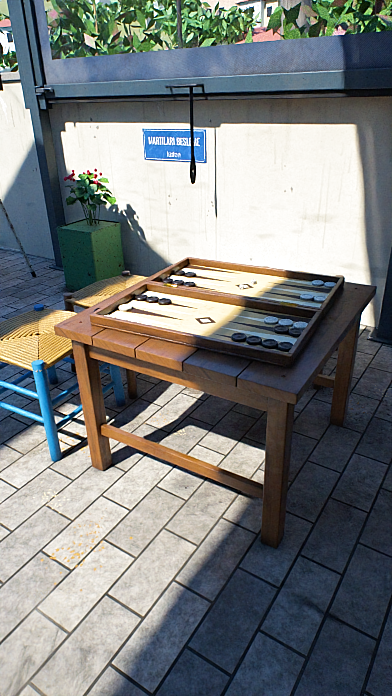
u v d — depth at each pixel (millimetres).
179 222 2401
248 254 2259
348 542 1089
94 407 1217
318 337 1031
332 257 2041
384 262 1931
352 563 1041
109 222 2518
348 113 1782
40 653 889
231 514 1170
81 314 1173
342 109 1788
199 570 1035
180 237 2436
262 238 2185
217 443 1409
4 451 1402
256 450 1377
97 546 1097
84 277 2471
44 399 1270
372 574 1016
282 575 1019
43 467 1337
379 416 1504
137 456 1367
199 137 2150
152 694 823
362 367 1771
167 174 2325
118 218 2612
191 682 839
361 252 1965
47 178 2638
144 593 991
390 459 1329
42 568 1050
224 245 2312
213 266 1439
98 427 1250
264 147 2009
